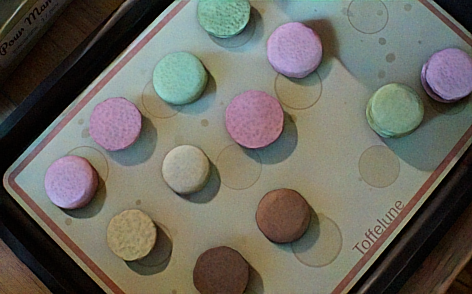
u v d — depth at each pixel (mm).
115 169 364
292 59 368
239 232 357
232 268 343
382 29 383
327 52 380
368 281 355
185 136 368
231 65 378
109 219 358
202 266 343
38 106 363
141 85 374
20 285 355
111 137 357
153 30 382
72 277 352
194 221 358
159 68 367
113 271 352
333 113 372
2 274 356
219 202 361
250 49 380
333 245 356
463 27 385
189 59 367
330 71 377
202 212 359
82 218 358
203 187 362
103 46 375
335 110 372
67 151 366
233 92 374
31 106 359
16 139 366
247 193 362
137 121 359
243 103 362
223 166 365
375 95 352
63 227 357
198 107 372
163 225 358
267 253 355
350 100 374
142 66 377
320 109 372
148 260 353
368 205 361
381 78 377
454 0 386
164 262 353
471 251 361
